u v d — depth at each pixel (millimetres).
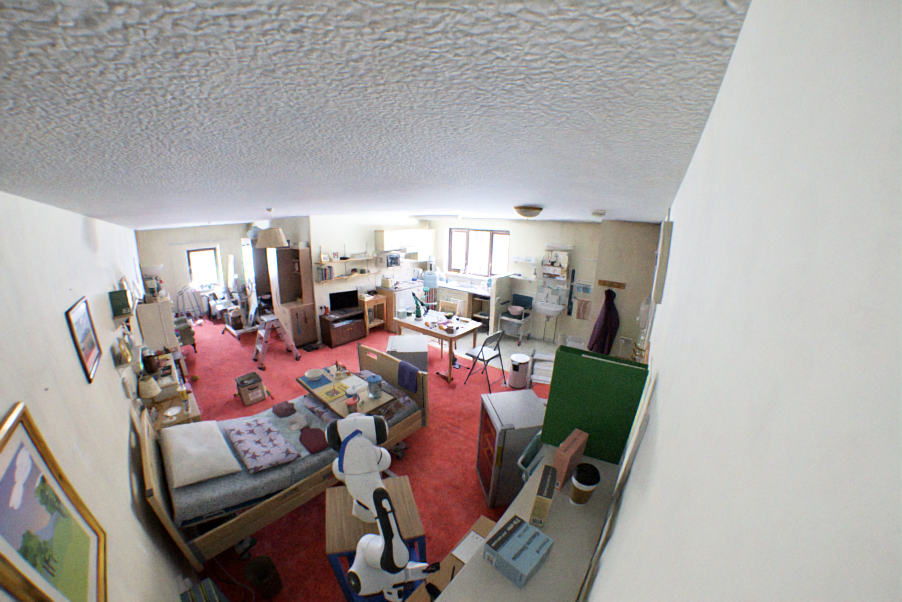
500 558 451
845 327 54
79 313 923
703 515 118
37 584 243
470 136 562
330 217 4964
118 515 694
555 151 628
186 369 3648
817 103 67
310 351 4885
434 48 247
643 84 269
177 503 1087
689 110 303
